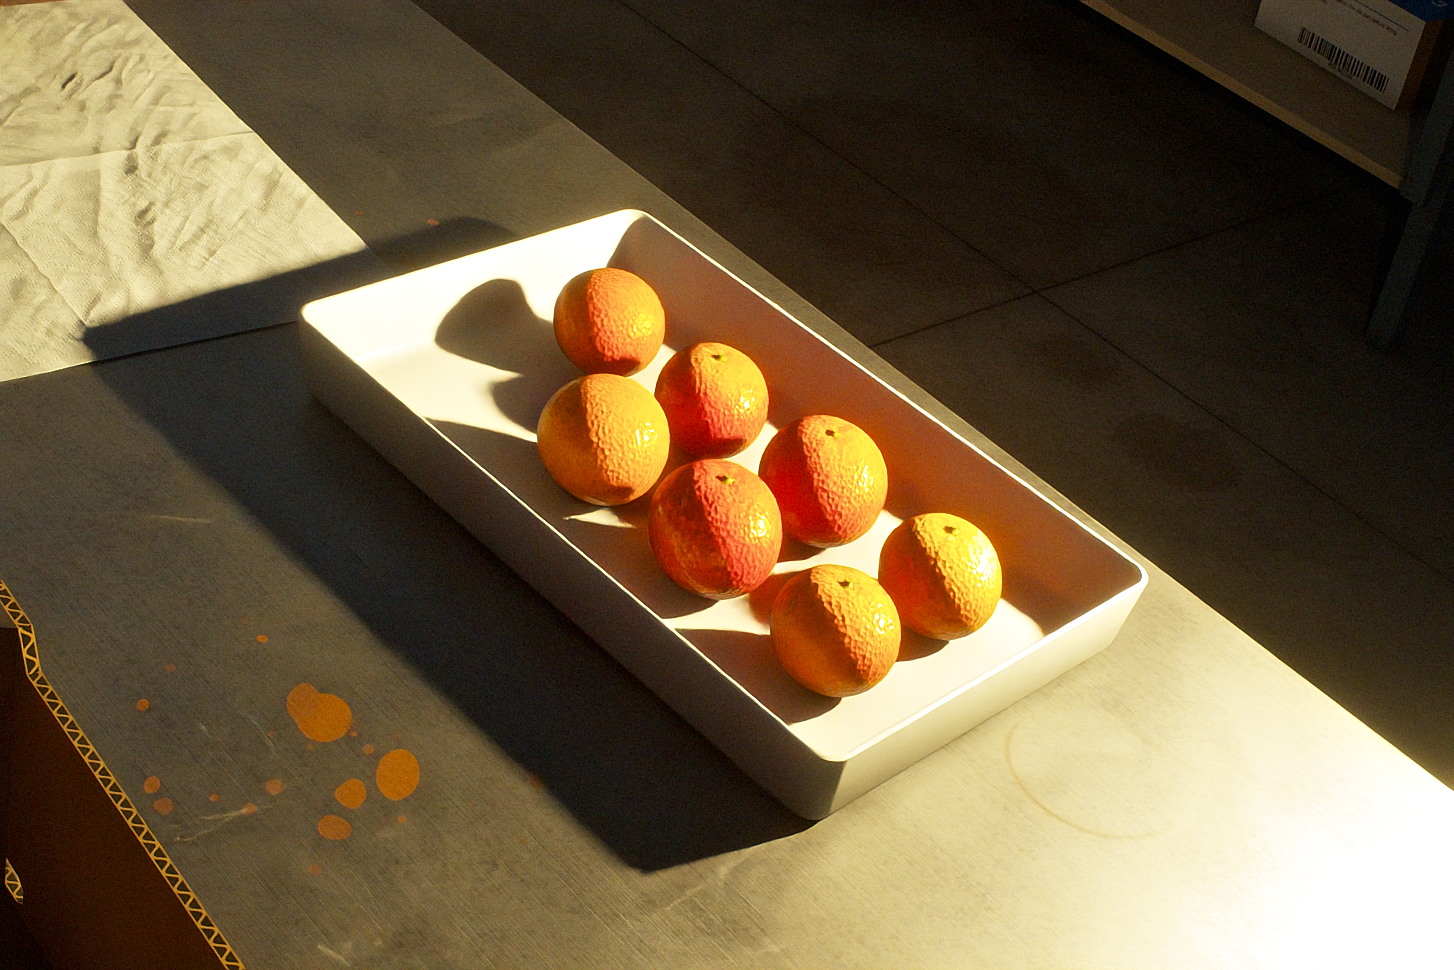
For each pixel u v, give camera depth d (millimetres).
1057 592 1101
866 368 1250
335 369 1080
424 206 1290
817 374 1183
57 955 780
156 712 908
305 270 1203
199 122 1310
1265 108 3577
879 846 937
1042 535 1104
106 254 1173
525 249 1197
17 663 762
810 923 892
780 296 1295
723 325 1221
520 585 1026
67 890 763
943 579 1025
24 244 1163
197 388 1096
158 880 702
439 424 1110
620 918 872
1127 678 1070
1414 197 3351
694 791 940
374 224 1261
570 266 1228
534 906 867
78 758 735
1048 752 1012
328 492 1051
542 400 1148
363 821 884
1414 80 3641
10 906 804
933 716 956
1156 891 952
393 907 851
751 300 1206
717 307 1222
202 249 1198
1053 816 977
